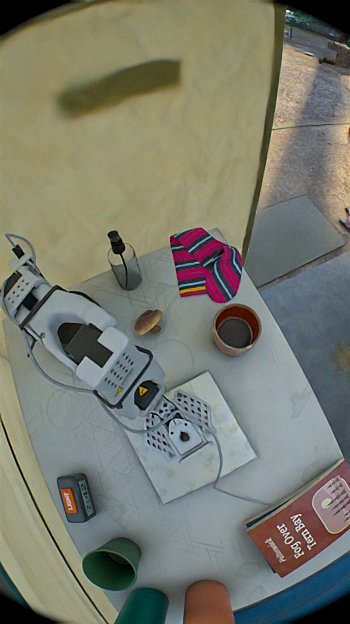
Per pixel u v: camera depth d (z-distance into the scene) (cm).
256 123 50.0
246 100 44.1
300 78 276.9
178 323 52.7
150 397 34.5
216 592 28.9
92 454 44.5
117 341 23.8
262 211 172.3
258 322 46.3
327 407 125.1
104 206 55.7
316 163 192.5
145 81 35.2
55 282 68.5
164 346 51.2
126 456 44.2
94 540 38.0
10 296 29.0
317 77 285.5
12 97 27.8
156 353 50.8
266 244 162.3
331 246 160.1
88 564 29.8
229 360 49.6
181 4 22.7
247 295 54.0
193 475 41.0
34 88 28.5
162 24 25.7
